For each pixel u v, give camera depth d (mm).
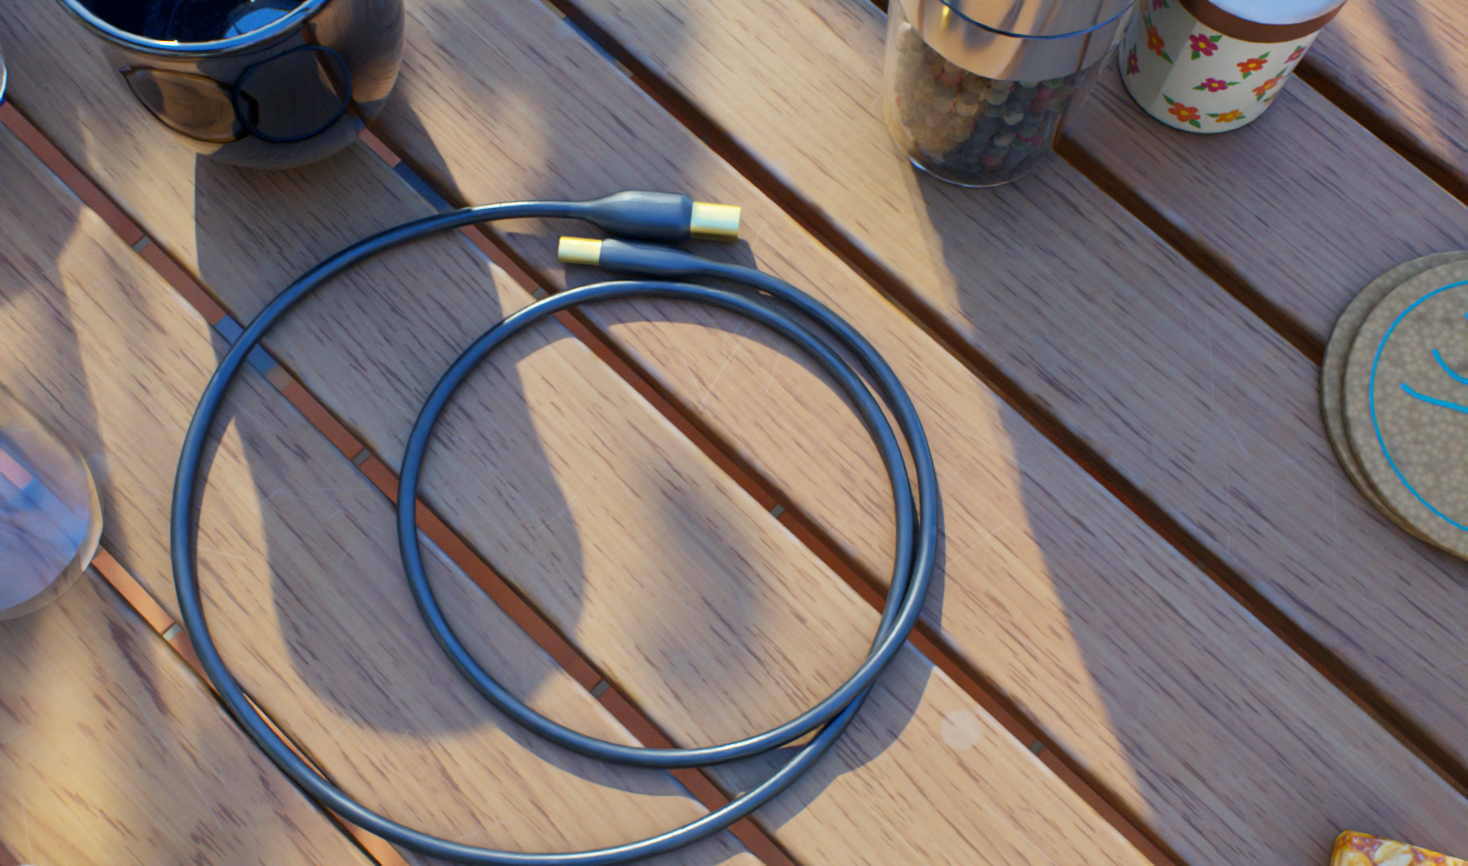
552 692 454
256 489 471
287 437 475
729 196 499
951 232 495
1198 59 468
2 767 447
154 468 473
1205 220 497
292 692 454
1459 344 477
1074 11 397
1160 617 461
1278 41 449
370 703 453
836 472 473
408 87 509
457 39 514
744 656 457
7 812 444
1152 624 460
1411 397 472
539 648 458
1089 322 487
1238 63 463
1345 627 460
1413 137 507
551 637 1195
